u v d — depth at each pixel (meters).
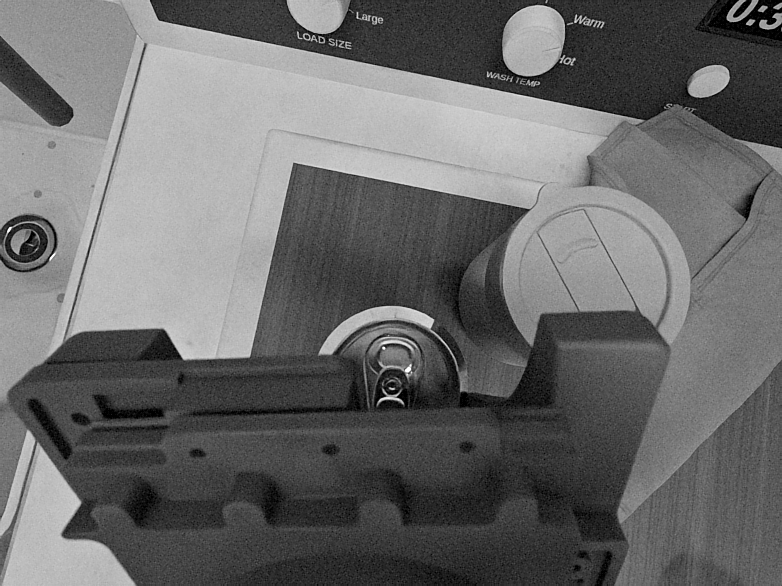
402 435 0.064
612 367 0.080
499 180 0.319
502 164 0.343
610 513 0.104
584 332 0.080
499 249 0.208
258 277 0.302
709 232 0.320
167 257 0.317
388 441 0.065
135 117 0.327
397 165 0.316
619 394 0.084
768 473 0.304
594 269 0.200
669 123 0.316
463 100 0.332
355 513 0.069
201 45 0.324
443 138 0.340
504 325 0.205
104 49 0.465
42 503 0.294
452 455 0.066
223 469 0.069
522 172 0.344
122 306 0.312
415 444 0.065
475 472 0.068
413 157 0.318
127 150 0.324
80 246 0.369
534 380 0.093
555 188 0.198
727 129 0.315
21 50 0.494
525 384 0.100
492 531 0.067
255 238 0.305
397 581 0.068
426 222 0.311
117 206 0.319
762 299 0.314
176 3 0.294
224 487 0.071
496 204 0.316
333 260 0.305
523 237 0.195
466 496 0.070
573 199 0.199
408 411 0.066
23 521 0.293
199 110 0.331
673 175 0.323
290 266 0.303
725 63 0.270
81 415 0.083
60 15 0.425
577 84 0.301
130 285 0.313
